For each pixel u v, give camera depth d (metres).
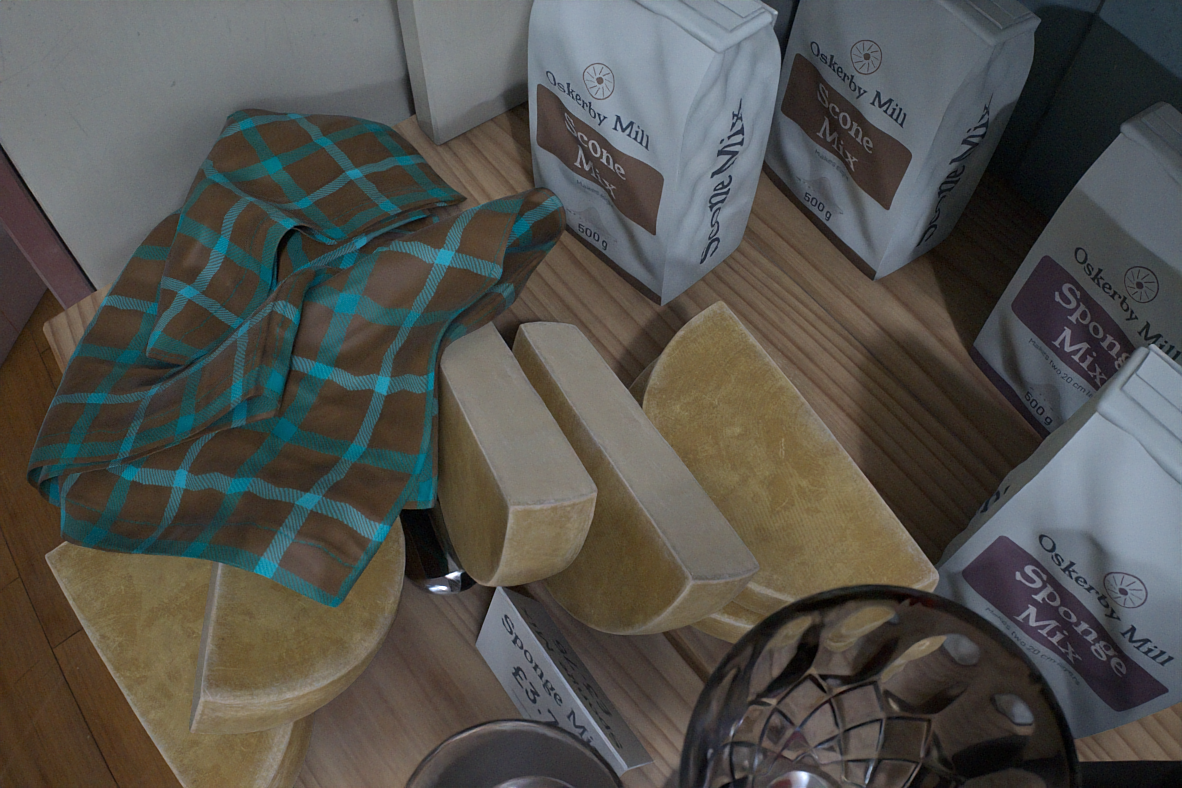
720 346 0.351
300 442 0.331
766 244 0.449
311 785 0.316
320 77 0.473
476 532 0.305
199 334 0.388
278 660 0.280
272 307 0.340
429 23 0.406
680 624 0.290
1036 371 0.378
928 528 0.376
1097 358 0.347
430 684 0.337
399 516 0.349
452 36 0.421
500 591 0.307
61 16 0.347
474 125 0.478
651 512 0.287
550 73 0.363
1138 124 0.298
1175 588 0.237
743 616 0.327
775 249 0.447
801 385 0.409
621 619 0.298
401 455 0.326
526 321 0.420
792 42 0.396
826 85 0.389
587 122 0.366
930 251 0.451
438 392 0.340
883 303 0.433
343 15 0.453
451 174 0.464
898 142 0.371
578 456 0.317
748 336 0.353
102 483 0.333
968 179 0.409
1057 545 0.267
